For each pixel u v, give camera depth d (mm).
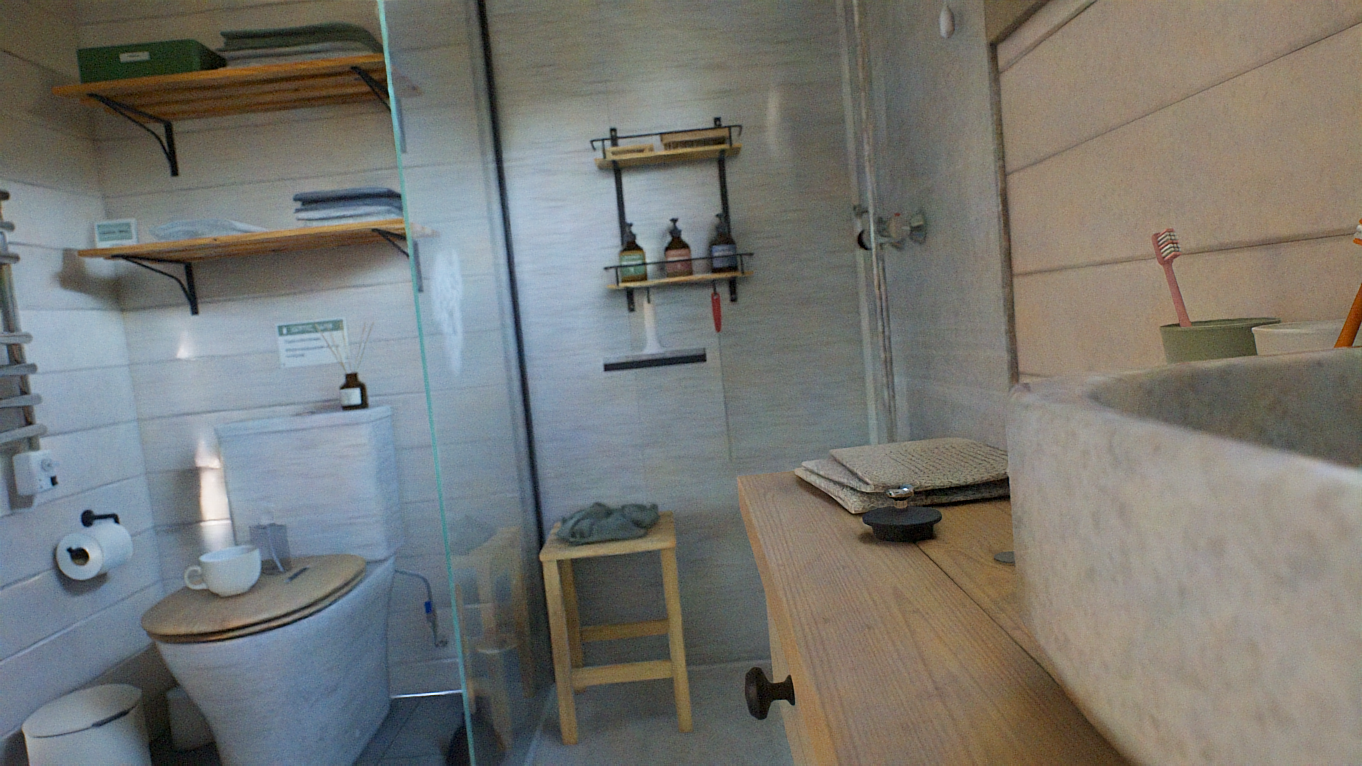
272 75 1834
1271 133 664
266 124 2116
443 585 2209
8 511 1745
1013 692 308
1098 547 228
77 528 1932
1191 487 182
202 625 1546
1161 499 195
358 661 1918
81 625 1915
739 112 2096
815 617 401
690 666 2214
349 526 2014
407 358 2161
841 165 2105
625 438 2166
